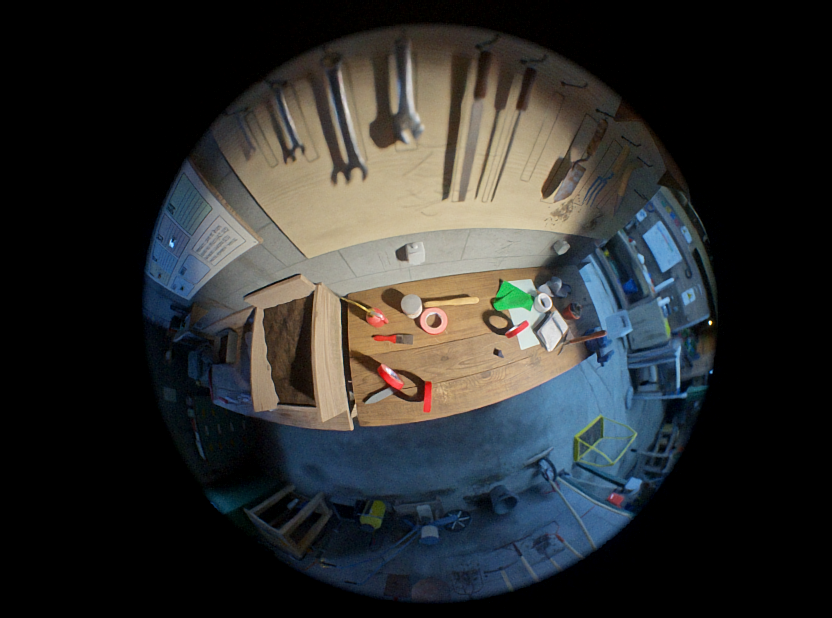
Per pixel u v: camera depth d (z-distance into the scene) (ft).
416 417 1.923
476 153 0.780
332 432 3.969
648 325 3.804
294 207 0.838
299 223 0.996
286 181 0.615
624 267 5.393
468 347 2.264
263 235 0.953
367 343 2.252
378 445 3.946
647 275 3.492
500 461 3.733
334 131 0.461
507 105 0.392
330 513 2.388
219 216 0.447
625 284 5.136
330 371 1.843
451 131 0.617
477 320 2.400
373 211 1.165
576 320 2.431
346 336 5.128
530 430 4.078
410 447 3.974
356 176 0.818
